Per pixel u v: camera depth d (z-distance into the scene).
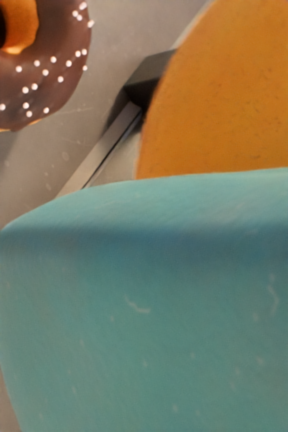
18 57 0.395
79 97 0.470
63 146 0.459
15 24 0.419
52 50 0.404
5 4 0.418
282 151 0.054
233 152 0.056
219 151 0.057
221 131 0.058
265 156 0.054
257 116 0.055
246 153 0.056
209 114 0.059
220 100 0.058
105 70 0.485
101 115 0.480
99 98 0.480
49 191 0.450
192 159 0.059
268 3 0.060
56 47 0.405
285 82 0.055
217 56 0.061
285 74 0.055
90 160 0.469
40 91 0.397
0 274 0.051
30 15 0.413
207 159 0.058
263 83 0.056
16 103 0.390
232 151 0.056
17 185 0.435
